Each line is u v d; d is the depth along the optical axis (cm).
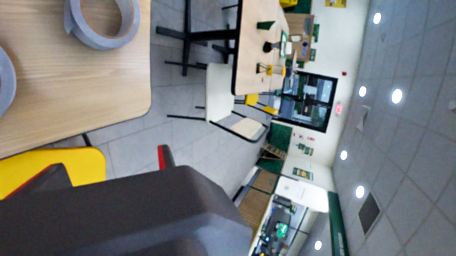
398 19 190.0
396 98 188.9
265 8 86.1
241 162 357.1
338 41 398.5
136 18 21.7
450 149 87.0
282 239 585.1
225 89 123.4
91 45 18.9
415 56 148.5
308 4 408.0
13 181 25.3
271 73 115.2
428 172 108.6
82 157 42.4
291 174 456.5
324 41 419.5
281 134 575.5
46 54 14.7
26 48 12.5
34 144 15.4
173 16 107.2
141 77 30.1
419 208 109.2
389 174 176.5
